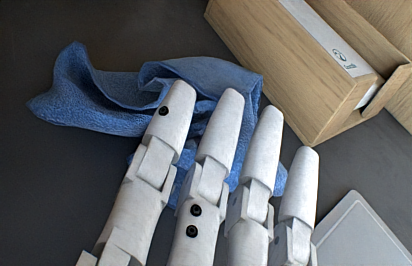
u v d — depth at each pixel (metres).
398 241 0.268
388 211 0.300
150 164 0.097
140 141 0.223
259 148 0.123
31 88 0.211
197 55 0.327
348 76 0.267
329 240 0.233
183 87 0.113
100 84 0.203
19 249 0.150
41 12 0.263
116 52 0.273
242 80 0.254
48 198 0.171
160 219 0.192
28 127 0.192
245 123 0.219
